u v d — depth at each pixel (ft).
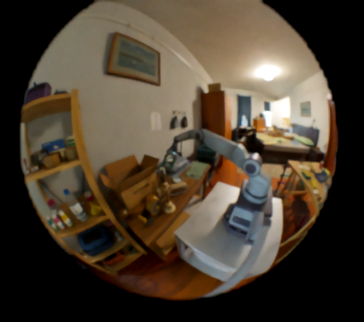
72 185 1.198
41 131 0.589
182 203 1.810
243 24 1.906
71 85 1.063
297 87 5.131
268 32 1.527
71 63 0.855
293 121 7.593
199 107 6.946
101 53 1.396
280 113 13.359
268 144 6.508
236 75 8.331
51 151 0.708
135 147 2.761
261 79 7.789
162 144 3.809
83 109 1.439
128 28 1.655
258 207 0.731
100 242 0.858
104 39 1.265
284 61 3.041
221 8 1.347
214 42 3.987
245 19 1.506
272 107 13.459
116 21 1.178
